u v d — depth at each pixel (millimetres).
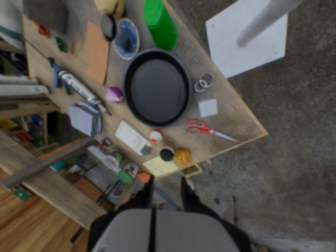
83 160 2626
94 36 322
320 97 733
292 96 778
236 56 761
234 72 809
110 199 3461
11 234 2119
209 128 340
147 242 52
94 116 449
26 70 823
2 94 387
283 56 697
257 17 498
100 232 70
